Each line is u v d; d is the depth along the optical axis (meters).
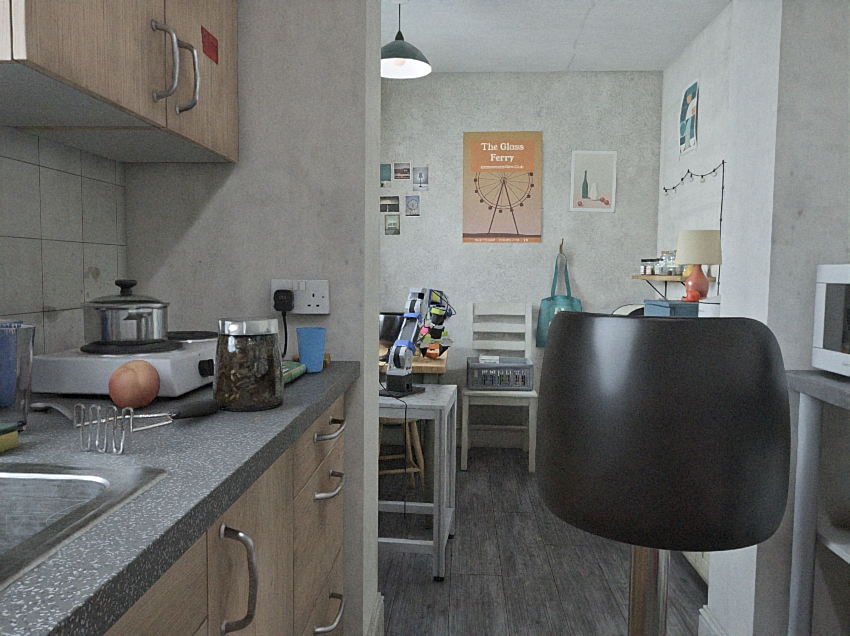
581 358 1.071
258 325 1.077
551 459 1.127
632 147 4.136
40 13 0.882
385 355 2.934
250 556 0.830
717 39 3.214
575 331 1.091
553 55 3.832
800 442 1.585
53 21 0.910
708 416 0.981
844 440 1.635
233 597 0.882
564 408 1.096
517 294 4.242
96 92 1.019
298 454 1.225
